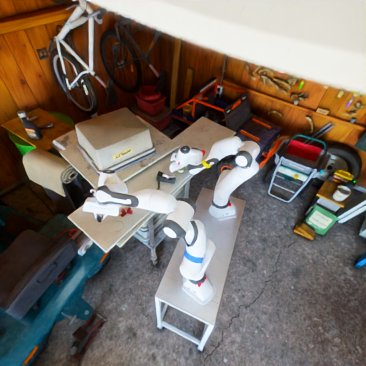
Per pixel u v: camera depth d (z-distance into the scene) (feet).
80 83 9.004
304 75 0.687
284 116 10.859
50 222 7.129
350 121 9.406
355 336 7.435
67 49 8.231
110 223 5.608
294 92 10.074
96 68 10.665
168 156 7.099
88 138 6.012
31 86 9.070
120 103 12.614
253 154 4.798
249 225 9.566
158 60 13.329
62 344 7.090
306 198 10.503
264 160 9.753
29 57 8.629
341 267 8.663
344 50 0.613
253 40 0.717
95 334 7.180
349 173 8.956
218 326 7.383
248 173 5.076
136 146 6.376
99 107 11.715
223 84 10.850
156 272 8.304
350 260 8.837
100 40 9.697
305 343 7.247
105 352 6.970
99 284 8.048
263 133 9.944
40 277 5.099
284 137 11.414
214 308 5.096
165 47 12.782
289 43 0.669
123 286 8.012
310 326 7.509
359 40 0.601
